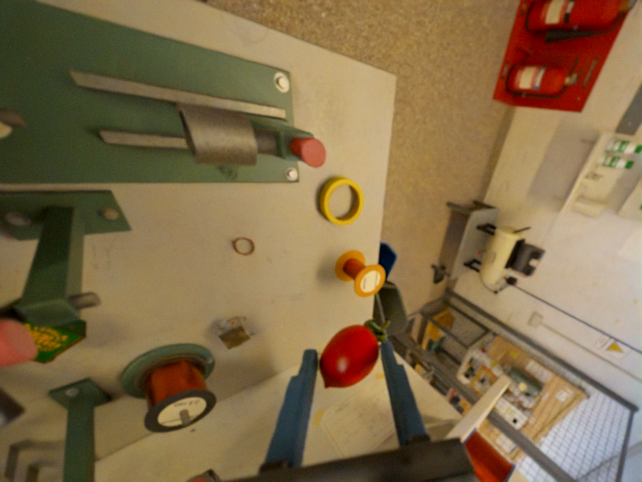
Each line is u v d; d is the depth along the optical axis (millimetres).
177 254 378
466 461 130
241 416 563
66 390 363
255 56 324
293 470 122
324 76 387
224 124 218
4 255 273
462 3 1373
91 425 357
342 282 651
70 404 365
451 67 1540
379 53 1219
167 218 349
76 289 195
